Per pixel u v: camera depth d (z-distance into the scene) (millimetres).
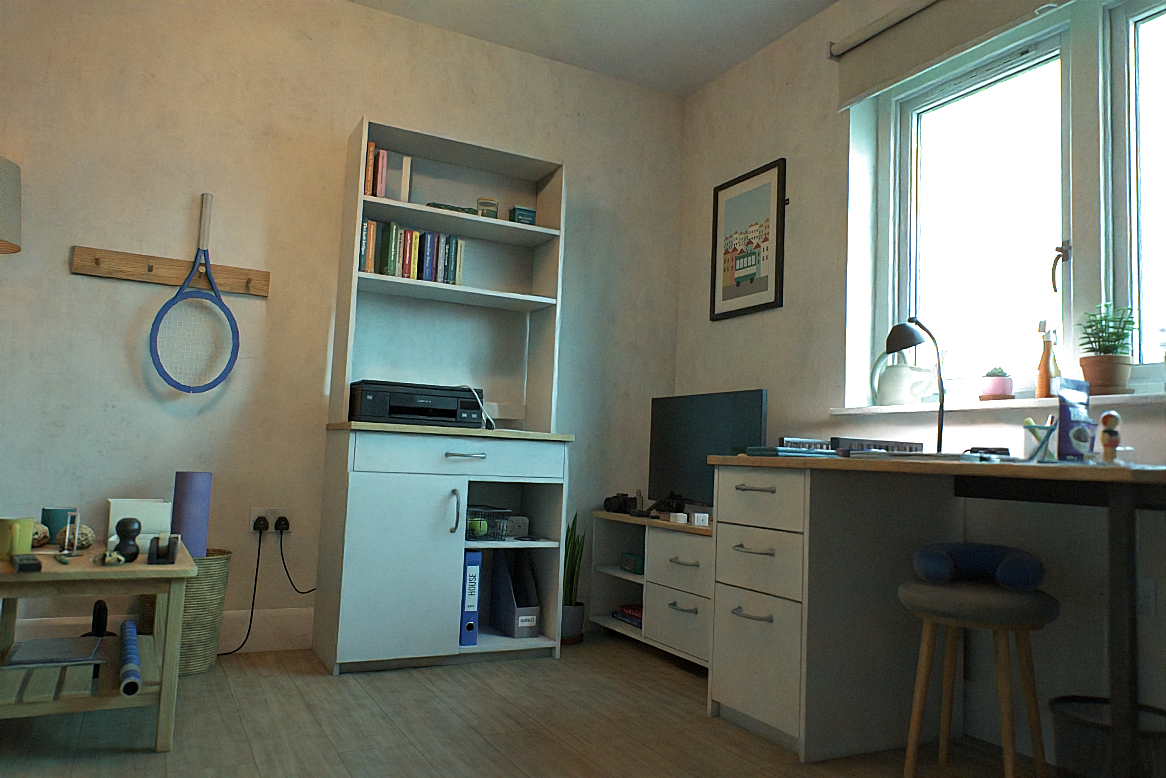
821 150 3075
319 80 3146
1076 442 1797
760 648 2221
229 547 2909
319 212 3118
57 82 2751
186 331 2837
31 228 2694
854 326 2909
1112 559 1455
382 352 3196
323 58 3158
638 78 3749
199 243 2887
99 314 2768
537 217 3469
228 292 2956
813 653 2081
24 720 2107
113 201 2806
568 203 3607
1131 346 2217
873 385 2815
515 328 3458
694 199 3788
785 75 3291
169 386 2852
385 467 2761
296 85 3106
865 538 2184
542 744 2100
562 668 2870
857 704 2138
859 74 2909
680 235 3866
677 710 2440
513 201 3451
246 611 2914
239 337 2964
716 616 2398
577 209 3626
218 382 2860
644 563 3143
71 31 2778
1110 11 2334
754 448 2282
